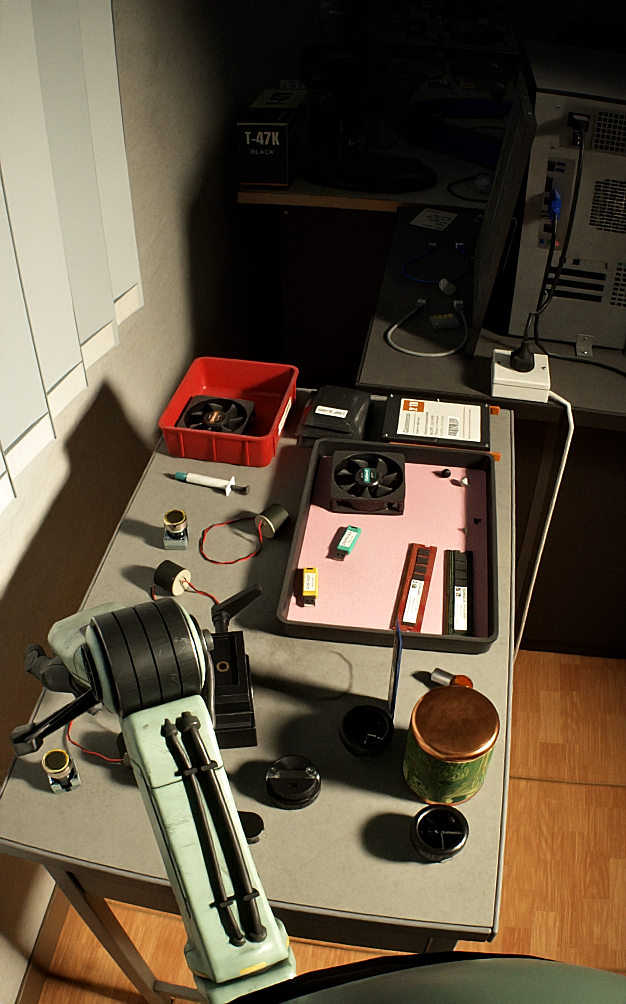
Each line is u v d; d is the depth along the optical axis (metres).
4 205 0.801
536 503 1.505
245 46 1.894
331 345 2.118
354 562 0.976
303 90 1.964
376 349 1.331
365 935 0.752
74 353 1.049
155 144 1.426
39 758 0.785
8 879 1.132
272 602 0.942
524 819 1.503
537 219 1.206
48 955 1.265
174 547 0.999
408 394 1.253
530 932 1.326
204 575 0.973
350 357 2.132
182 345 1.769
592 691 1.721
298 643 0.899
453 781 0.715
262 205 2.324
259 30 1.997
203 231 1.802
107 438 1.414
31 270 0.919
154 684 0.521
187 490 1.083
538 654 1.802
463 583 0.945
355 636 0.884
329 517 1.033
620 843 1.448
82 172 0.980
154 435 1.661
